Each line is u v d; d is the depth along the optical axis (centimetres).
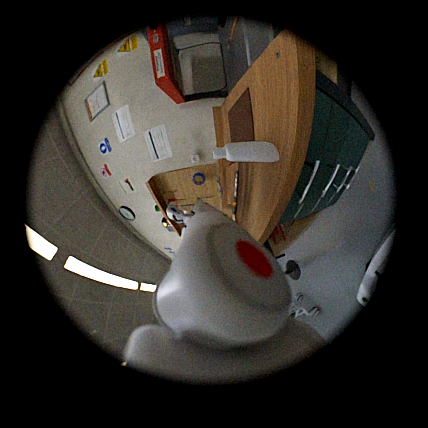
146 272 149.2
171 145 67.8
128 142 57.6
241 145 15.6
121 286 77.5
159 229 142.2
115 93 25.8
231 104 30.3
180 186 92.5
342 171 18.4
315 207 32.6
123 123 45.4
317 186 23.4
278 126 12.5
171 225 114.4
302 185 22.7
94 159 55.3
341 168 17.5
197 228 5.1
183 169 81.5
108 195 89.4
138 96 34.9
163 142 65.0
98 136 43.1
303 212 33.3
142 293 109.7
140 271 133.9
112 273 74.3
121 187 85.3
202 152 74.9
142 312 81.7
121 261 100.6
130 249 130.8
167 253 219.9
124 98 31.9
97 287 41.7
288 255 103.3
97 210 80.4
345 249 25.7
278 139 13.9
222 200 107.4
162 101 42.9
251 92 14.7
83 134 33.9
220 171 85.0
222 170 84.5
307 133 9.0
